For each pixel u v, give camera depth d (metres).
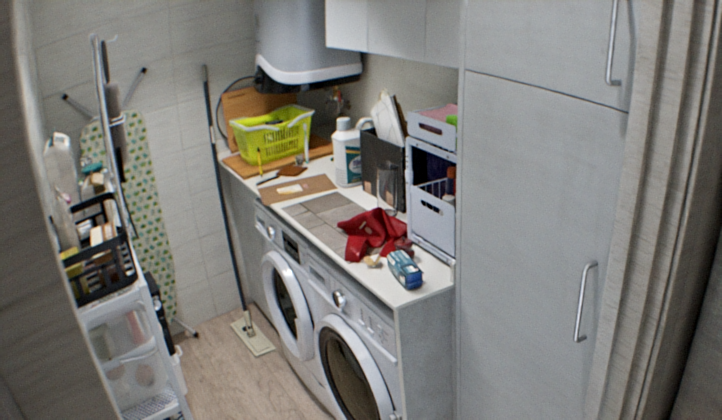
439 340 1.665
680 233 0.915
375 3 1.572
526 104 1.101
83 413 0.431
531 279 1.314
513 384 1.539
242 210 2.616
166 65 2.079
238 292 3.023
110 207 1.308
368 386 1.787
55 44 1.608
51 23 1.534
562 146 1.078
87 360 0.415
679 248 0.929
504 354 1.517
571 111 1.023
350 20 1.717
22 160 0.294
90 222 1.265
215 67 2.263
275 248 2.163
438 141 1.423
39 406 0.391
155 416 1.245
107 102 1.467
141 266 2.386
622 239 1.010
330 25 1.829
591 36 0.909
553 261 1.234
